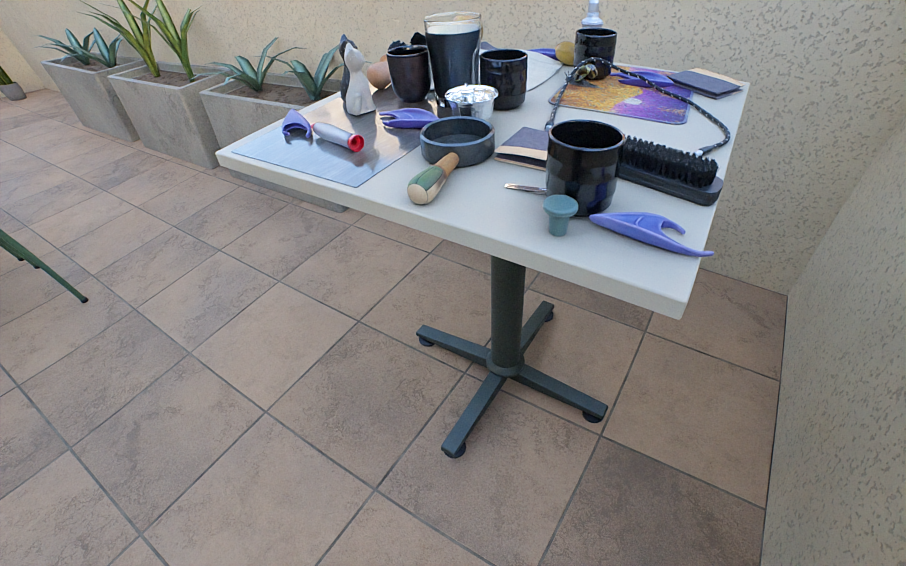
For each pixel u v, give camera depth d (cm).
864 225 95.4
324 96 185.0
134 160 256.4
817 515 69.8
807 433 85.2
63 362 134.0
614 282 39.9
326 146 64.2
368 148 62.5
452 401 117.6
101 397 122.7
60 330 145.5
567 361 125.1
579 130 46.4
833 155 109.0
